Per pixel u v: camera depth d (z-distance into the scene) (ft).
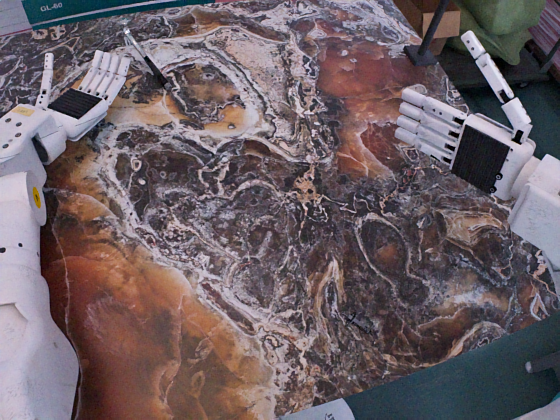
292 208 2.131
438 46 5.754
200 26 2.807
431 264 2.050
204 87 2.502
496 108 6.338
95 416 1.535
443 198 2.267
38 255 1.511
